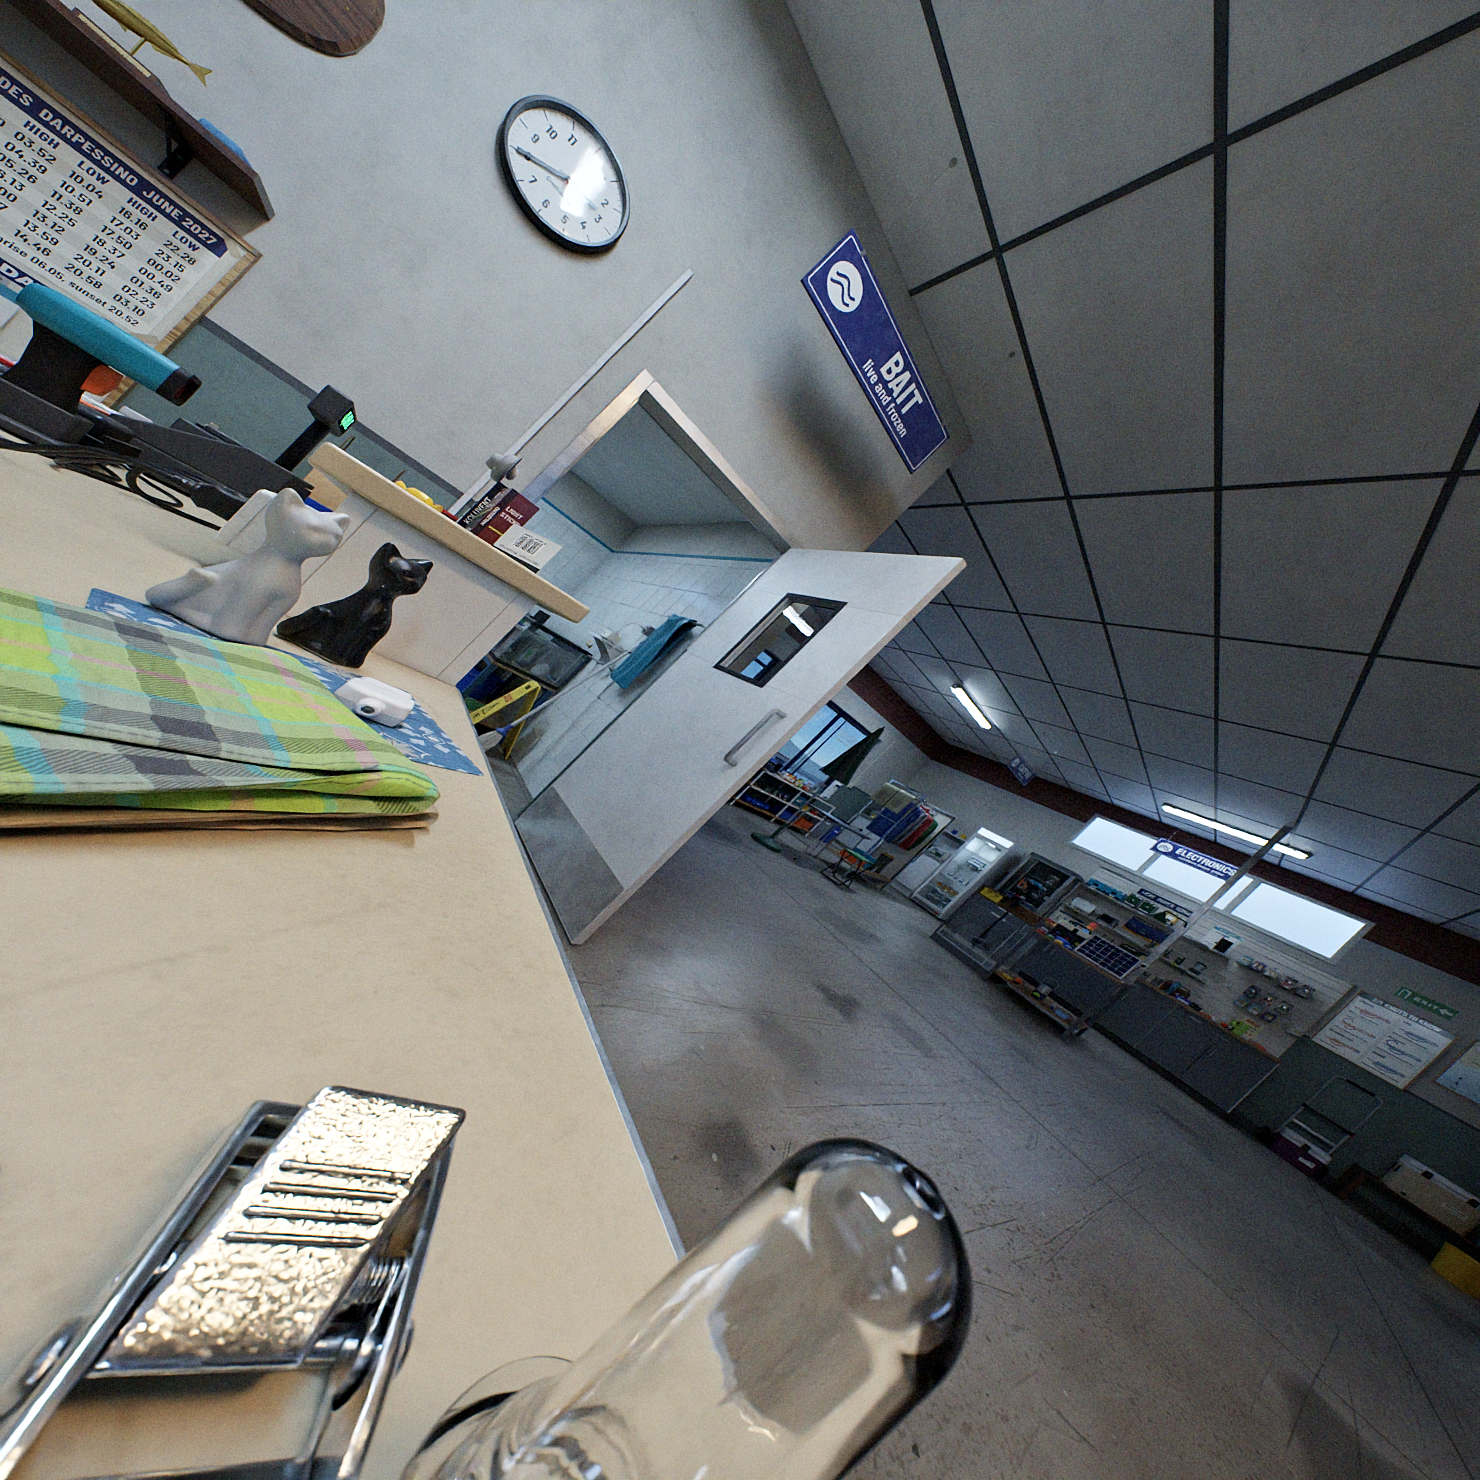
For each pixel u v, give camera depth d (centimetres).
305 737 17.9
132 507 46.6
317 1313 6.2
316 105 110.5
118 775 11.9
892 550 382.8
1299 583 220.3
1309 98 108.0
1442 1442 165.1
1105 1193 201.9
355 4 105.6
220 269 114.7
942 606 425.3
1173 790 537.4
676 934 212.4
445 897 17.1
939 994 346.7
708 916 251.2
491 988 14.3
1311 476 177.6
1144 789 584.6
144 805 12.6
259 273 118.1
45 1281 6.0
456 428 149.2
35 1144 6.9
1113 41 114.8
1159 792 566.7
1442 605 195.5
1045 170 140.9
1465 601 189.4
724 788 161.2
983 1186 160.9
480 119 122.3
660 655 275.8
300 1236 6.6
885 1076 194.4
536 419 157.3
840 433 208.8
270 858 14.4
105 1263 6.3
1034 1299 126.8
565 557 452.6
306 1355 6.0
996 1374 101.8
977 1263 127.8
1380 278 126.5
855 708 755.5
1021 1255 139.7
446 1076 11.1
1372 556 192.3
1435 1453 157.3
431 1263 8.0
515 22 117.6
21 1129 7.0
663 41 130.3
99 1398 5.5
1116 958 449.9
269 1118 7.9
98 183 102.4
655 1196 11.1
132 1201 6.9
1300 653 258.2
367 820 18.5
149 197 105.9
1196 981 566.1
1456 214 111.9
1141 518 233.1
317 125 111.8
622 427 293.7
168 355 117.7
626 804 186.2
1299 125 112.0
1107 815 714.9
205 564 41.5
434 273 131.4
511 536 56.4
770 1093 147.0
